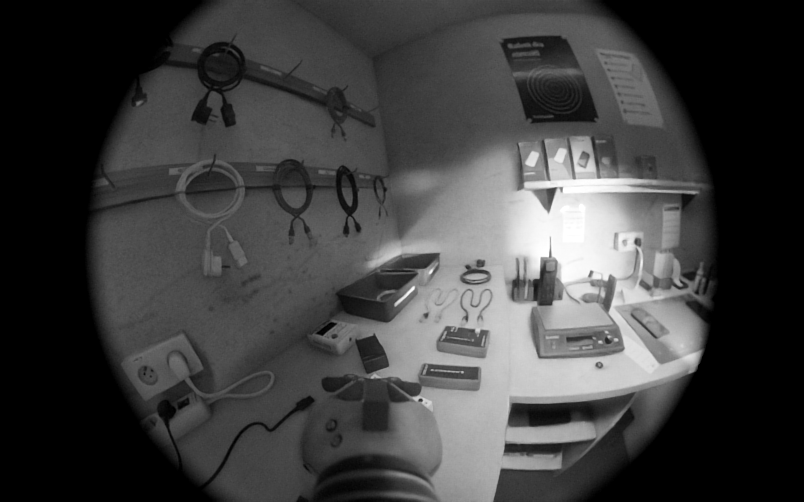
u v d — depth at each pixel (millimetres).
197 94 181
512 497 269
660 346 157
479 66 599
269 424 179
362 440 65
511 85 571
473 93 656
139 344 100
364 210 749
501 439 144
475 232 818
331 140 583
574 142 462
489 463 117
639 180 319
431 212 889
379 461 50
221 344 259
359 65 699
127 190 95
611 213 507
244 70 227
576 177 493
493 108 642
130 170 93
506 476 386
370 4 405
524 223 711
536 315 456
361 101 729
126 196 95
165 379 114
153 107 102
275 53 321
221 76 214
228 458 92
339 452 57
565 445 349
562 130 534
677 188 220
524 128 610
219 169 243
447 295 593
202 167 228
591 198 544
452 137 758
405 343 395
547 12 312
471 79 637
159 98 105
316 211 535
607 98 370
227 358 262
